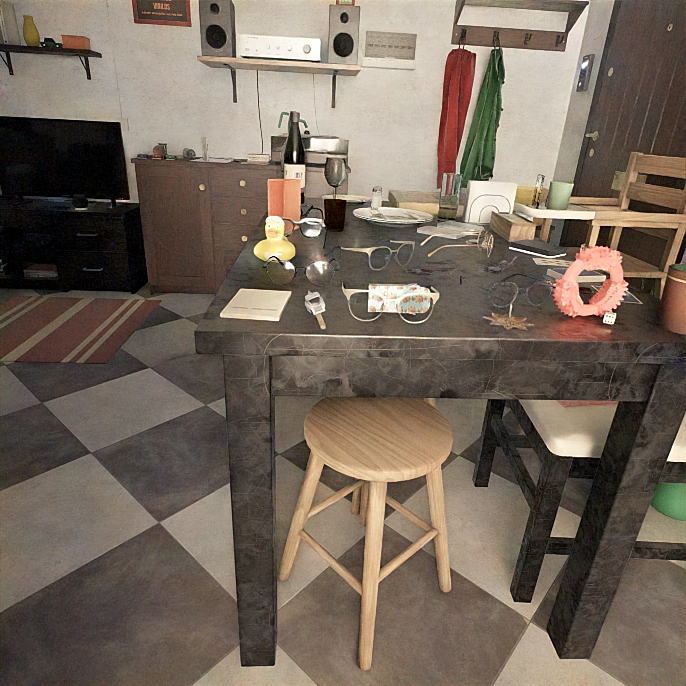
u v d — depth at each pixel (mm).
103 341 2357
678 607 1158
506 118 3081
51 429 1688
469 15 2844
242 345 664
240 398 731
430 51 2907
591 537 923
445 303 810
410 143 3110
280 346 667
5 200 2995
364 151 3115
